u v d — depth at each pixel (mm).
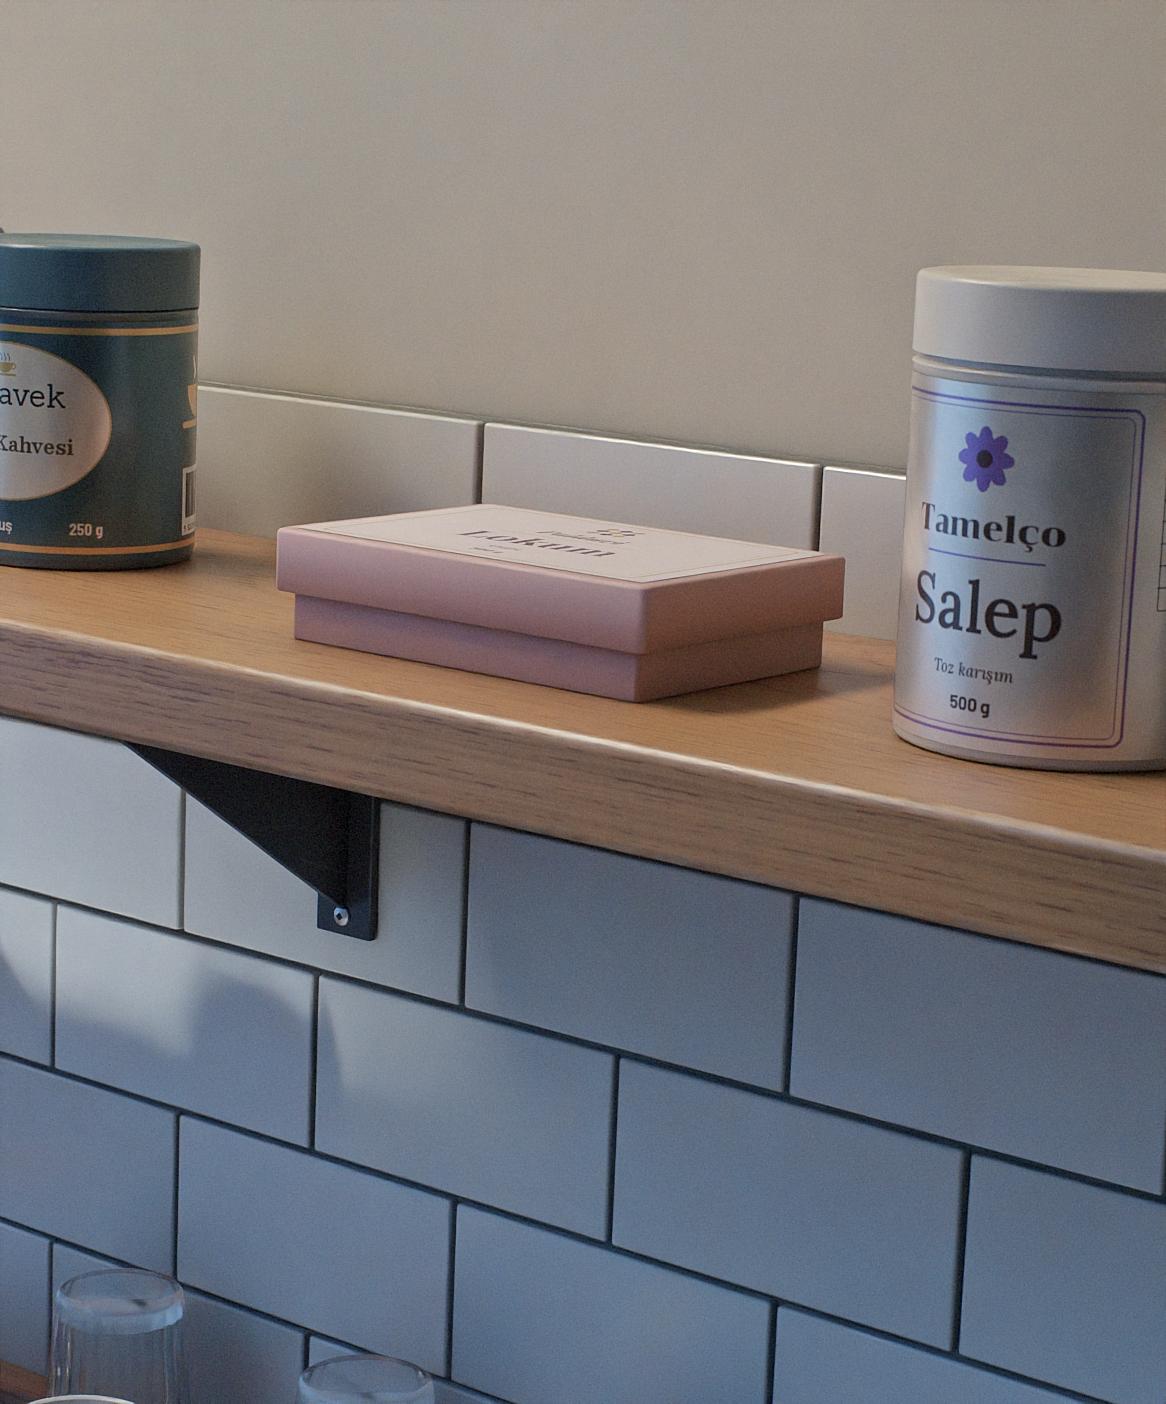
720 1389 1182
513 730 932
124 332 1153
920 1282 1121
